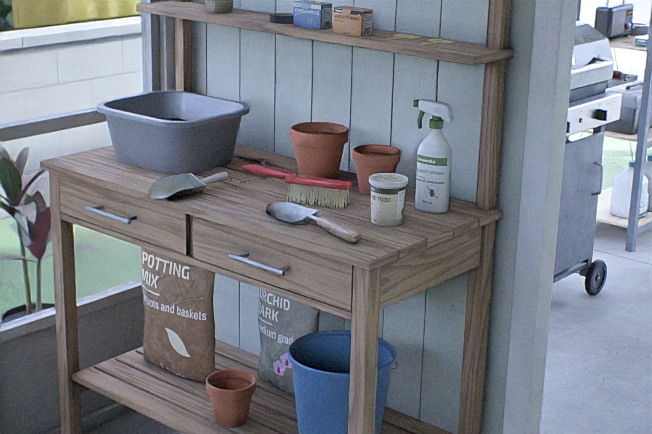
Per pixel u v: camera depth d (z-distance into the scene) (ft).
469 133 9.437
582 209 15.144
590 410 12.525
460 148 9.527
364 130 10.150
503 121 9.202
